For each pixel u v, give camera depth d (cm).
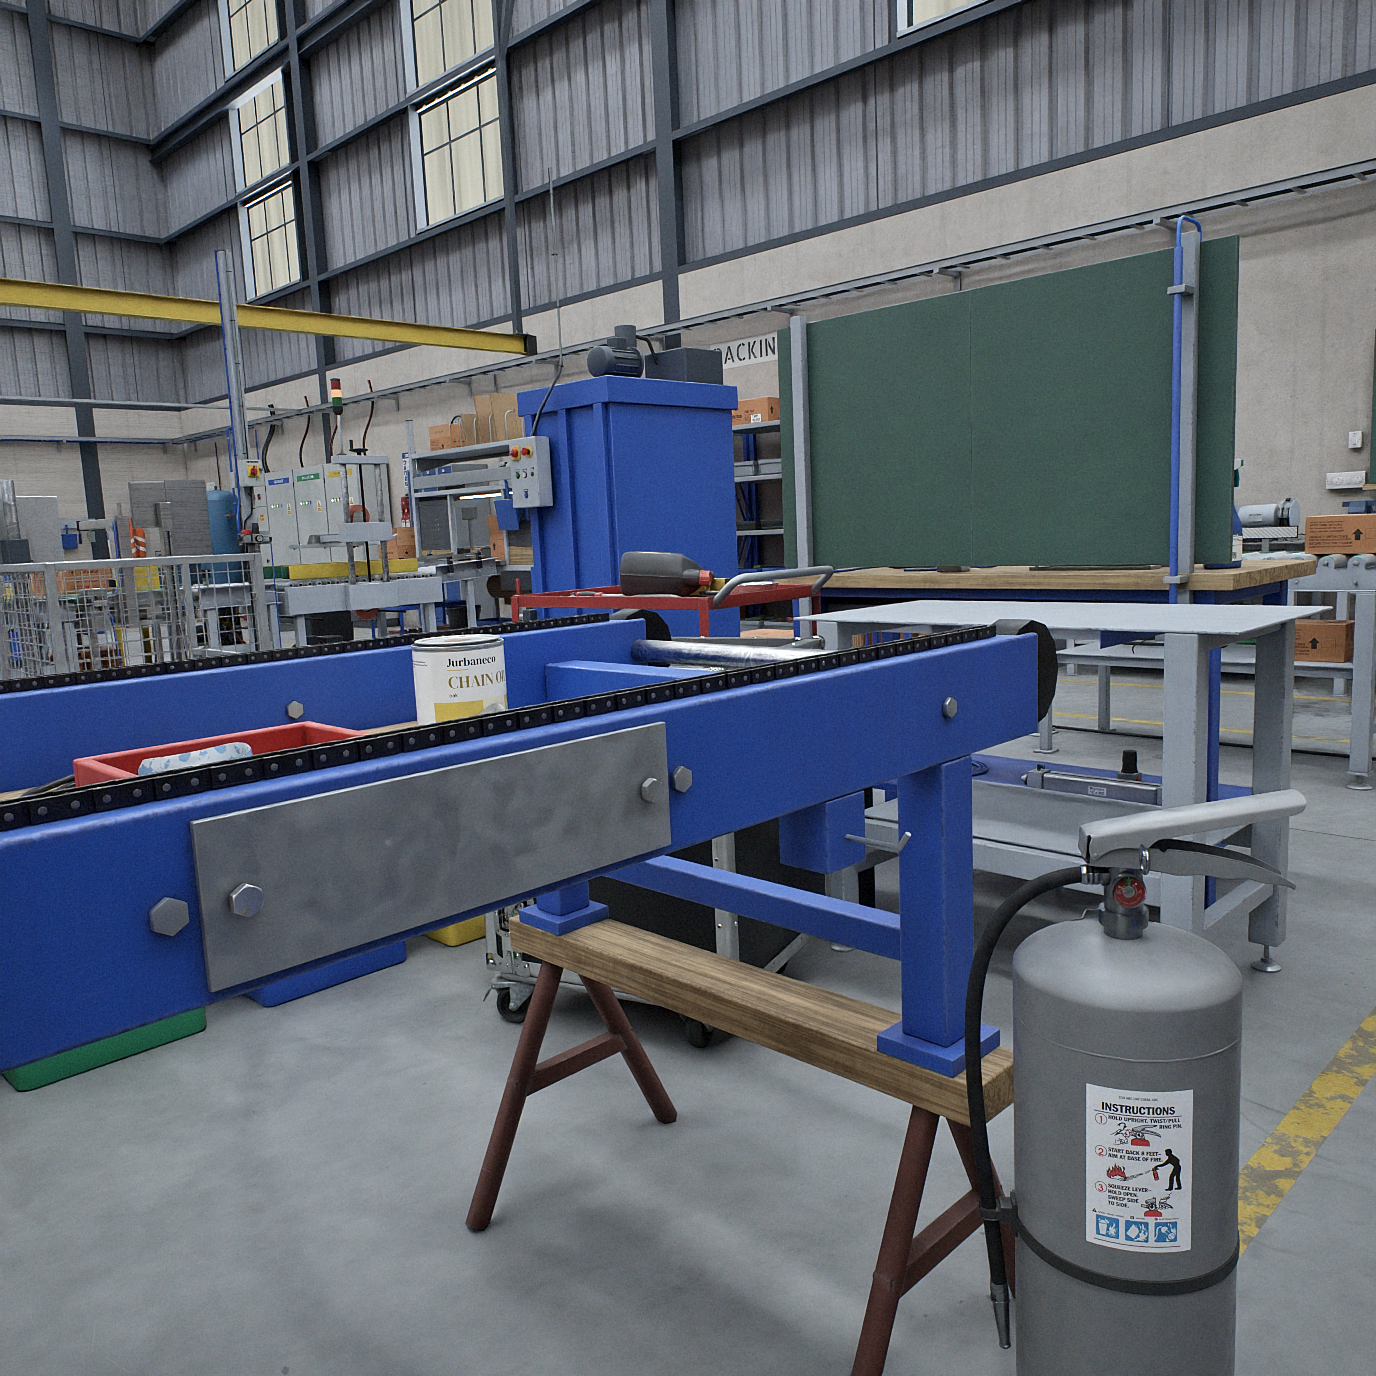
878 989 243.7
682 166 970.0
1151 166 676.5
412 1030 233.9
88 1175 184.7
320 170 1395.9
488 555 887.0
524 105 1111.0
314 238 1390.5
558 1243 161.4
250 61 1456.0
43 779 118.2
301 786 66.9
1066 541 287.9
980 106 770.0
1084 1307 101.7
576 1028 231.3
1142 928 102.5
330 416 1419.0
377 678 145.3
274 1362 140.4
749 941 214.1
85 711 120.7
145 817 60.7
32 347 1619.6
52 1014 58.0
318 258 1405.8
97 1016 59.6
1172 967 98.4
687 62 950.8
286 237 1478.5
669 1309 146.7
